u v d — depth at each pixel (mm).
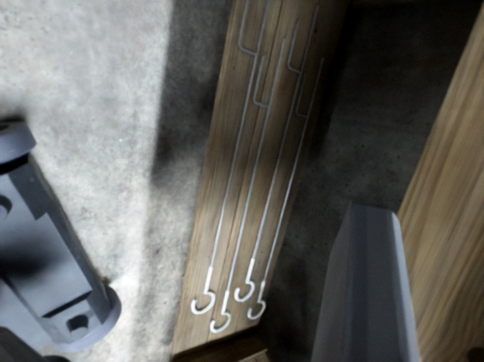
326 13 803
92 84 703
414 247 270
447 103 248
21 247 571
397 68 855
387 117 880
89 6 646
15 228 535
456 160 243
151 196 907
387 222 52
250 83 730
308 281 1137
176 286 1107
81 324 658
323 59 849
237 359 1020
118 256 915
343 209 1008
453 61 742
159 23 742
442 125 251
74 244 644
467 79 237
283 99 825
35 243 583
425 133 796
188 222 1030
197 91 871
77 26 646
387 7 878
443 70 760
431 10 782
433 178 257
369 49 925
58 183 738
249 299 1084
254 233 962
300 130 913
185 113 874
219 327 1038
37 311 636
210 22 818
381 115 896
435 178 256
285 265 1240
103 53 694
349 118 986
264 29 706
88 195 793
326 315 51
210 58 857
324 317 53
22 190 525
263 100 784
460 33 730
